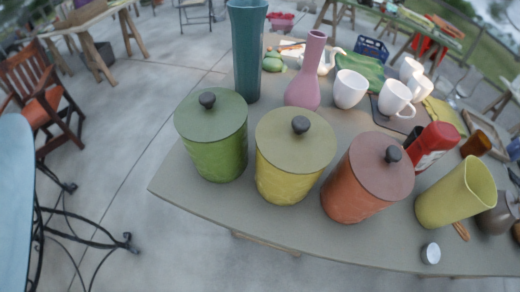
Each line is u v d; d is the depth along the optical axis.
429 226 0.288
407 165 0.225
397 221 0.316
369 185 0.211
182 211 1.035
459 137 0.237
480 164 0.221
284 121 0.254
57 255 0.728
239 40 0.341
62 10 1.011
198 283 0.814
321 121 0.264
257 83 0.437
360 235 0.303
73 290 0.635
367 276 0.844
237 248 0.939
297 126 0.223
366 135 0.255
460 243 0.271
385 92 0.432
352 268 0.877
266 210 0.329
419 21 1.265
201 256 0.899
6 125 0.418
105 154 1.214
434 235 0.291
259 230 0.308
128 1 1.367
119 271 0.781
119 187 1.080
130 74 1.815
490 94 2.457
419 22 1.271
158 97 1.586
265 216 0.322
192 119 0.250
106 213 0.966
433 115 0.493
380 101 0.462
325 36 0.287
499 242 0.249
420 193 0.338
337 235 0.304
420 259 0.266
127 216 0.977
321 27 2.741
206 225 1.001
